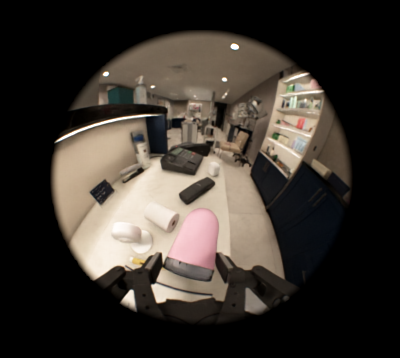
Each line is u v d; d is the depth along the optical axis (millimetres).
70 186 105
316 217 348
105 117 123
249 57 619
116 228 102
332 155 322
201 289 102
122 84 1398
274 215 905
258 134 2030
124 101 200
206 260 72
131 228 119
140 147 355
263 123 1744
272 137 1215
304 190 541
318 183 388
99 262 80
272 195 1024
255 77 1263
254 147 2266
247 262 599
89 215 165
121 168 353
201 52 712
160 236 194
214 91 3281
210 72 1530
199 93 3871
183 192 291
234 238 825
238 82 1860
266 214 1075
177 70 1408
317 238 266
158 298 68
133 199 272
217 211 278
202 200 309
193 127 1834
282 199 831
